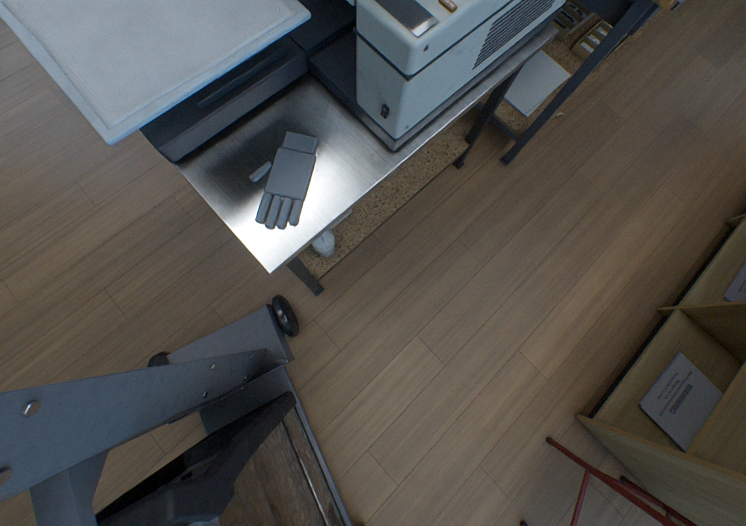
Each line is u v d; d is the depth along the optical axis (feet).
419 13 1.618
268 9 1.839
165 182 4.939
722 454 2.960
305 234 2.311
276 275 4.673
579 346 4.668
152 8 1.794
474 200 5.170
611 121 5.729
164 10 1.796
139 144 5.076
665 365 4.316
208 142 2.452
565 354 4.627
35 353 4.224
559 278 4.916
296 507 2.533
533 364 4.564
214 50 1.745
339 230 4.221
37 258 4.536
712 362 4.364
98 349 4.281
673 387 4.204
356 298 4.656
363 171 2.467
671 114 5.848
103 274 4.533
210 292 4.556
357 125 2.568
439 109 2.509
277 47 2.350
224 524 1.772
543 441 4.313
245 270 4.665
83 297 4.438
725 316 4.070
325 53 2.530
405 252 4.878
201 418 3.761
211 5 1.824
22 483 1.146
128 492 2.305
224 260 4.684
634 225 5.224
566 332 4.709
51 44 1.694
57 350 4.248
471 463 4.194
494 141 5.478
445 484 4.115
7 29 5.478
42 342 4.262
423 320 4.632
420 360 4.487
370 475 4.091
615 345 4.703
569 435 4.351
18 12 1.734
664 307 4.782
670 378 4.232
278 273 4.682
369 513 3.984
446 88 2.281
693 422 4.106
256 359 3.680
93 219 4.726
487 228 5.058
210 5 1.824
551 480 4.198
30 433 1.137
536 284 4.870
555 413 4.413
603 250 5.079
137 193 4.867
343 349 4.464
